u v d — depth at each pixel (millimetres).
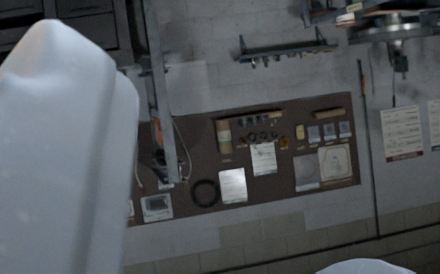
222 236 5326
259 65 5291
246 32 5249
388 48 5151
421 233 5723
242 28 5240
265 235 5404
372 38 2362
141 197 5132
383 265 84
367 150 5546
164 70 4382
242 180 5277
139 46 5077
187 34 5150
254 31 5262
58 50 51
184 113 5190
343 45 5433
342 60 5441
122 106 52
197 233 5279
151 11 4059
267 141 5317
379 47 5505
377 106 5537
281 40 5319
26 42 56
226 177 5252
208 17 5176
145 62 4448
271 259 5433
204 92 5211
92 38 3972
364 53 5479
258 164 5301
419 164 5668
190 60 5169
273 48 5306
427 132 5662
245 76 5272
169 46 5127
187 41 5154
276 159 5344
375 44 5495
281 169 5359
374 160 5567
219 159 5243
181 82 5168
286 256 5460
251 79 5285
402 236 5682
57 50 51
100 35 3982
